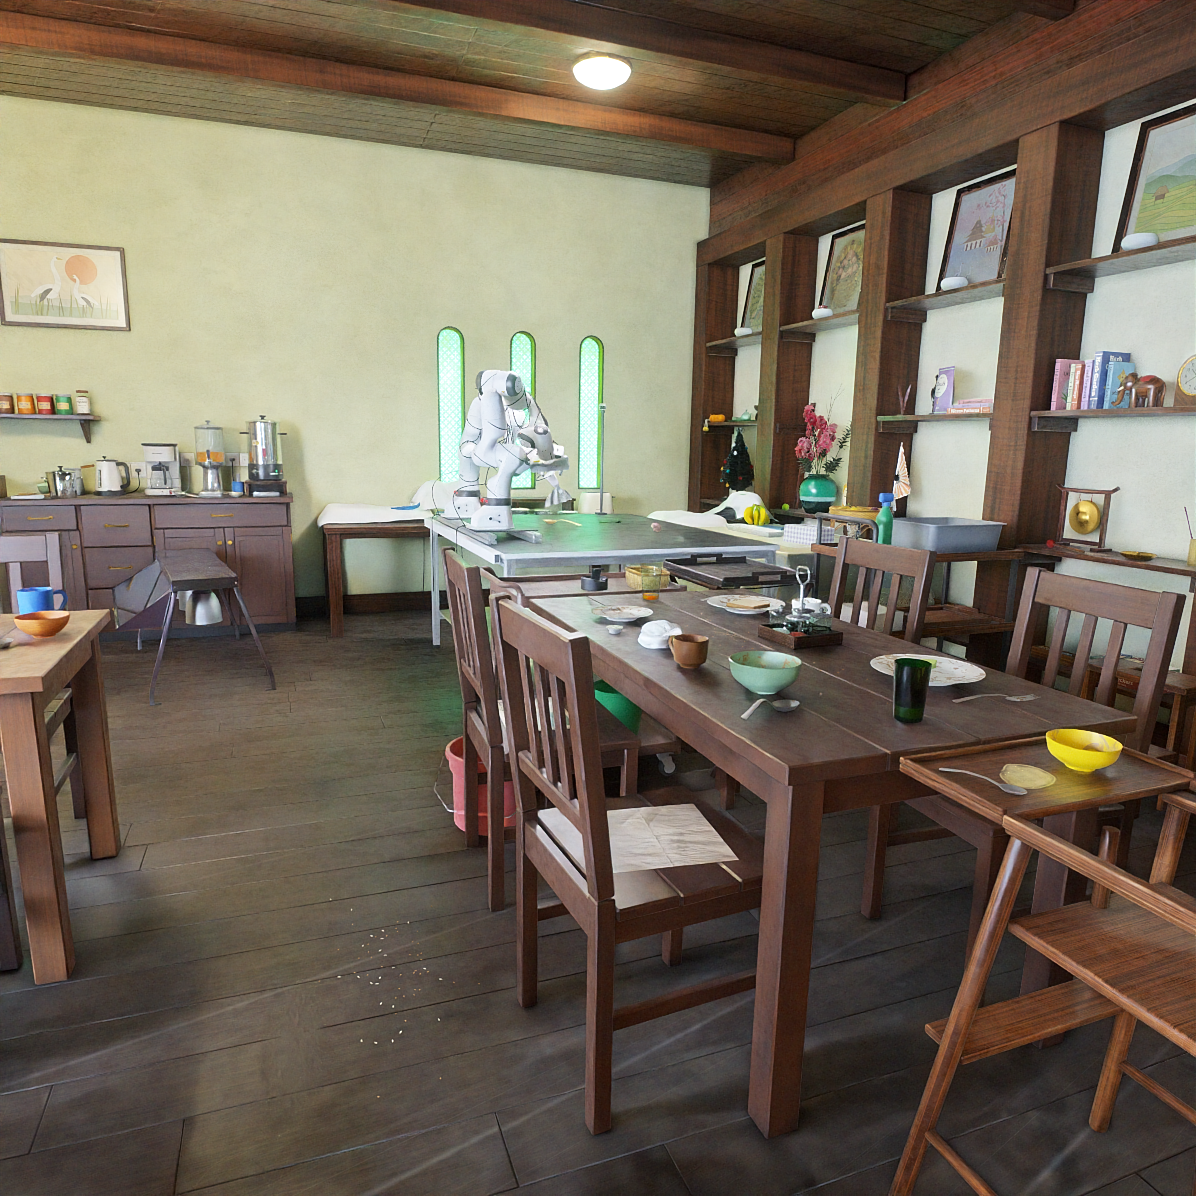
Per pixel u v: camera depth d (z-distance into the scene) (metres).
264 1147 1.459
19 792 1.789
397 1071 1.647
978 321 4.224
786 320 5.448
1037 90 3.497
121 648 4.922
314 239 5.477
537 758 1.617
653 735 3.230
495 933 2.123
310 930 2.120
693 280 6.465
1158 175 3.261
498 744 2.130
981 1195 1.196
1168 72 2.976
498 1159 1.447
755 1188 1.396
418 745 3.433
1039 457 3.715
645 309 6.372
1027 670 3.939
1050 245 3.516
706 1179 1.413
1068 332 3.640
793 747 1.399
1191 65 2.899
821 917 2.218
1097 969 1.090
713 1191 1.389
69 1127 1.489
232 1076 1.623
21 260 4.928
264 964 1.976
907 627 2.555
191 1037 1.727
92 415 5.043
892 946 2.092
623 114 4.881
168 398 5.352
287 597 5.322
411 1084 1.614
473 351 5.978
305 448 5.702
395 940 2.084
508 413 4.155
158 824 2.683
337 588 5.228
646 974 1.968
